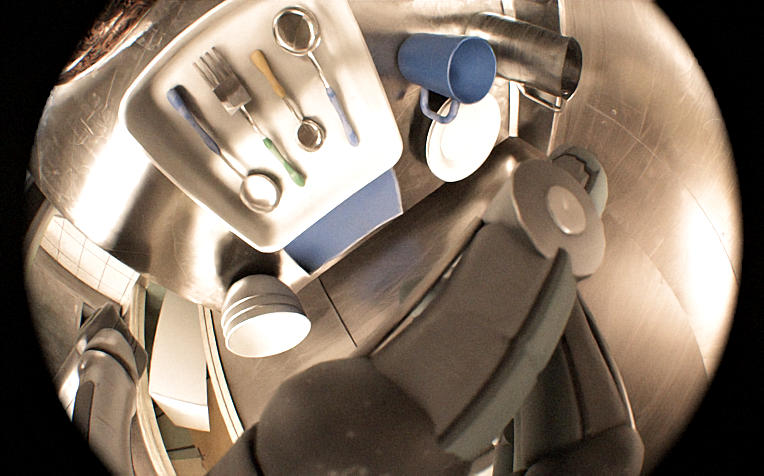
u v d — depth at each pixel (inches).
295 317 13.86
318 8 5.38
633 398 5.46
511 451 2.02
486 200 16.89
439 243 16.41
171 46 2.80
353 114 9.80
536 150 16.93
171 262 8.82
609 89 6.81
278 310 10.60
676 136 3.56
